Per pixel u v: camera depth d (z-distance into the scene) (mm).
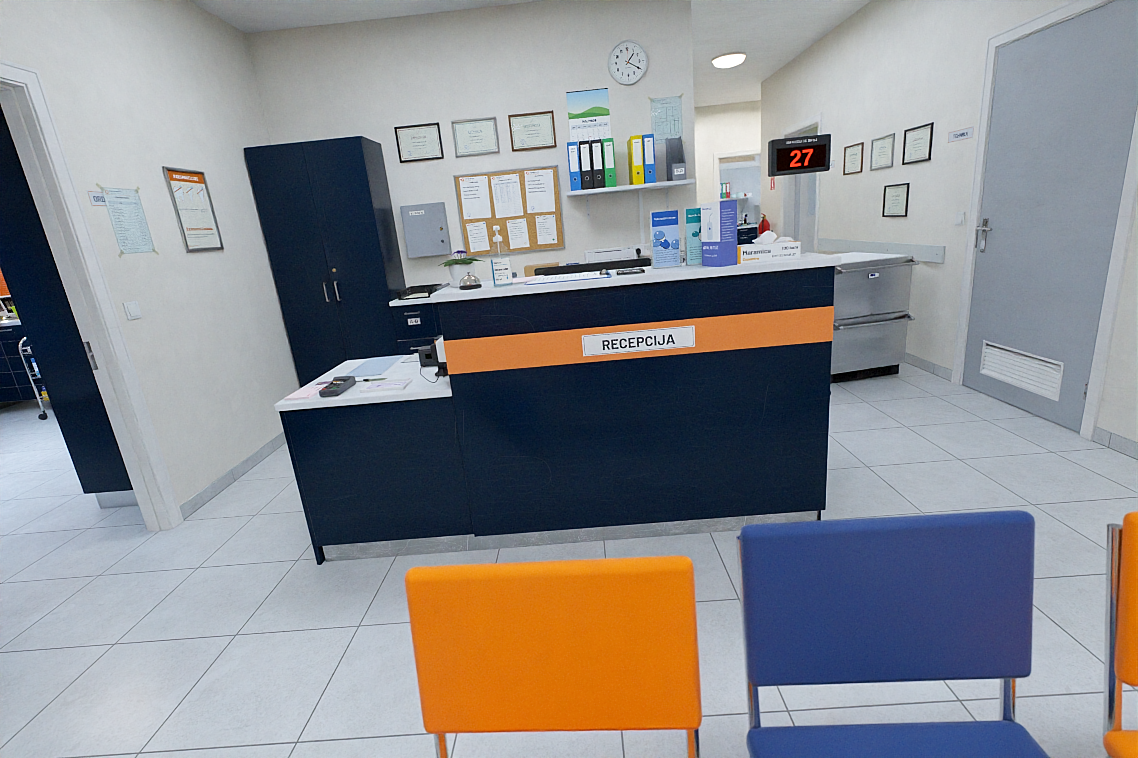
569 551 2264
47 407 5546
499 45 3836
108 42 2663
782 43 5331
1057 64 2798
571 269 2316
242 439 3408
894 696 1476
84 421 2946
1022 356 3192
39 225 2669
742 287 1979
